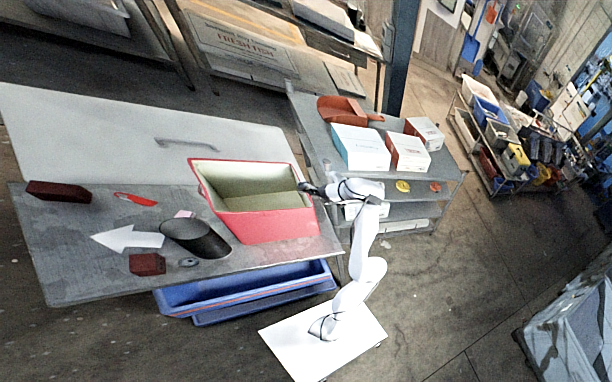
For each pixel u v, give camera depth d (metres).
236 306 1.235
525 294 3.136
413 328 1.938
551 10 5.237
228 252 0.859
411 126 1.414
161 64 1.554
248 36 1.743
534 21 5.121
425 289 2.164
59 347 0.946
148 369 1.058
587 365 1.821
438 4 3.327
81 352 0.972
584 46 5.511
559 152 4.686
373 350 1.679
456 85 4.406
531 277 3.398
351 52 1.844
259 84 1.747
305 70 2.014
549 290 3.575
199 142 0.942
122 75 1.406
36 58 1.216
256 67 1.736
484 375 2.200
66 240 0.661
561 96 4.460
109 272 0.686
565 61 5.923
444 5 3.311
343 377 1.504
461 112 3.588
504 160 3.189
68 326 0.977
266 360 1.311
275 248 0.970
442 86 4.023
